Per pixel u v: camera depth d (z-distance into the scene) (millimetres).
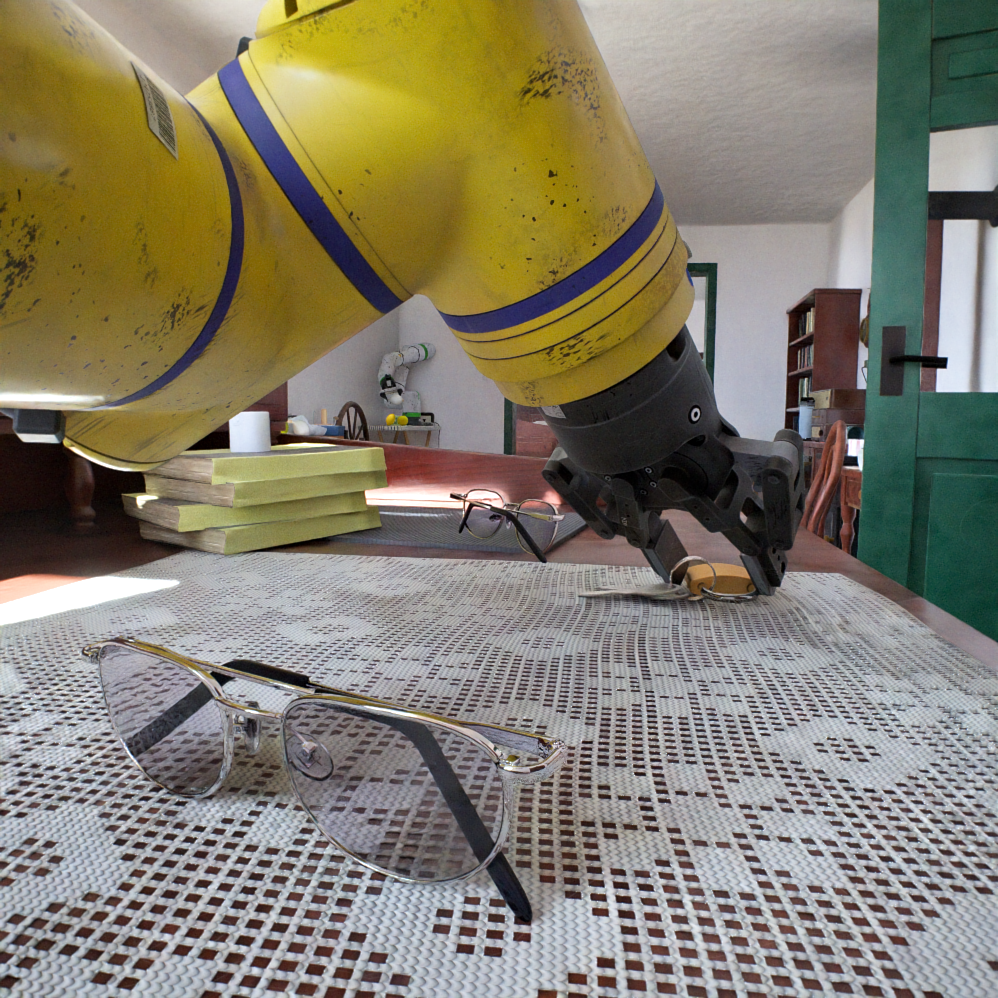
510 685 285
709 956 137
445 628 366
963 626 378
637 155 276
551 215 259
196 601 410
